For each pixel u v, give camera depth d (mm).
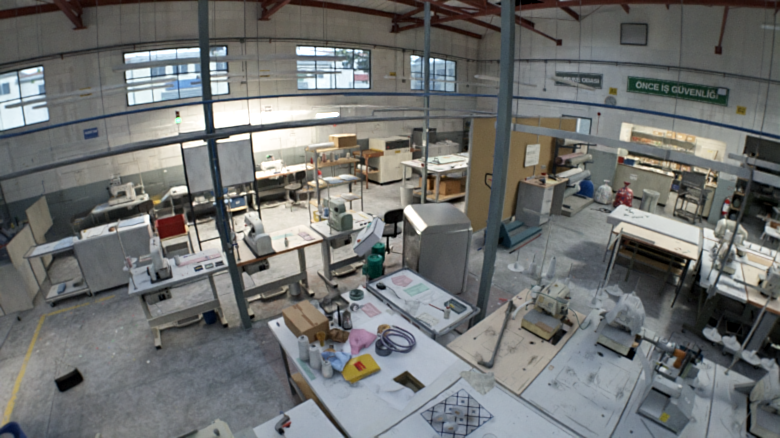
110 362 2476
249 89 6447
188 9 5088
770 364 1104
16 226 3526
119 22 4355
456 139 11054
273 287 3598
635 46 6443
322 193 7985
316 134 7733
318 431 1424
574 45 7803
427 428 1431
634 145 2169
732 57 4570
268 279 4205
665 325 2931
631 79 6796
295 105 7228
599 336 1839
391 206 7027
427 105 5997
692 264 4164
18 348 2290
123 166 5239
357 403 1590
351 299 2523
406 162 7222
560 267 4407
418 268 3706
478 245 5181
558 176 6272
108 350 2622
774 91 3997
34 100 2655
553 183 5700
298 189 6706
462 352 1935
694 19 5002
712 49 4900
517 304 2388
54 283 3349
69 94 2948
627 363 1660
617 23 6611
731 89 4811
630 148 2203
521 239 5169
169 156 5795
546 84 8891
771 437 826
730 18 4311
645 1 3466
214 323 3270
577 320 2136
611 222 4247
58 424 1674
